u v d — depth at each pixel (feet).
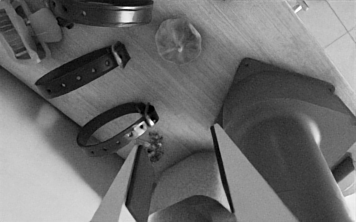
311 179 0.562
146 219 0.279
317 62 0.918
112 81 1.151
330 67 0.919
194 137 1.250
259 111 0.810
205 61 1.005
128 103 1.188
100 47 1.061
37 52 1.104
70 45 1.084
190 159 1.257
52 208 1.045
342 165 1.145
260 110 0.807
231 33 0.921
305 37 0.876
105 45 1.051
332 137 0.812
